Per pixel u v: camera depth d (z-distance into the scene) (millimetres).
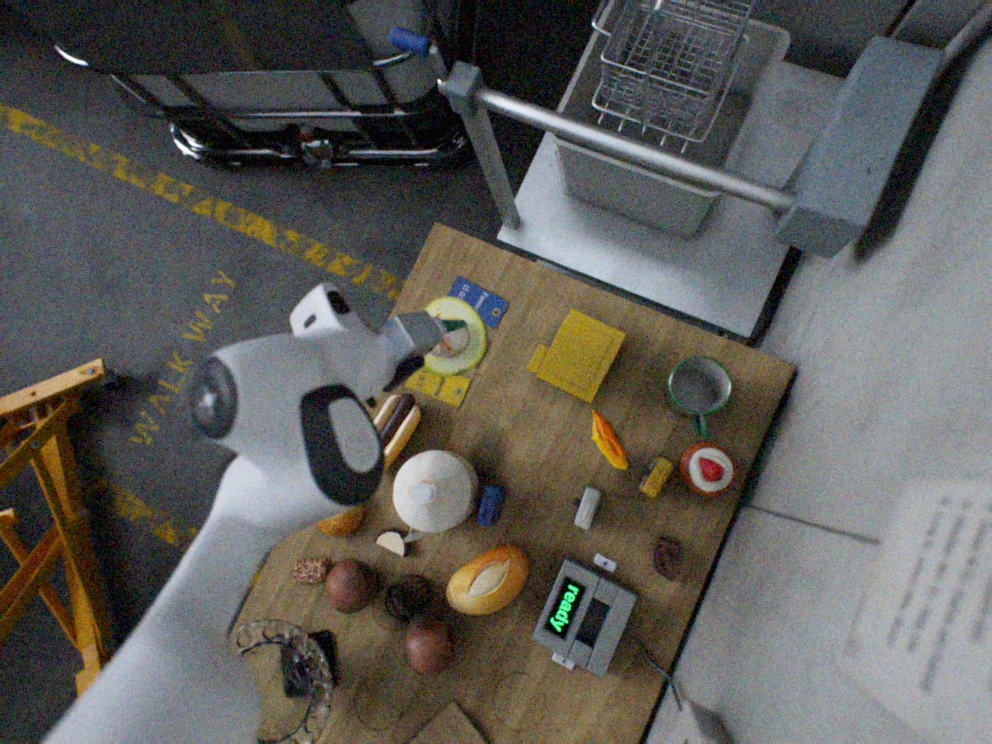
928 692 339
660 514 890
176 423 1988
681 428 905
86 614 1830
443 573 921
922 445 460
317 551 955
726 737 573
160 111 1791
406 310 999
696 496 886
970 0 718
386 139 1907
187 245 2089
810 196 754
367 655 918
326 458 511
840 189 750
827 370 769
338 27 1347
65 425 1995
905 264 666
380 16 1381
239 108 1771
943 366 482
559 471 920
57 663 1911
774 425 901
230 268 2052
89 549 1903
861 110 763
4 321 2140
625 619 834
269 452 505
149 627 430
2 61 2310
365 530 949
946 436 433
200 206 2106
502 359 962
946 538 378
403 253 1972
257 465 515
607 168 1160
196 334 2030
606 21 1172
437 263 1005
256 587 959
